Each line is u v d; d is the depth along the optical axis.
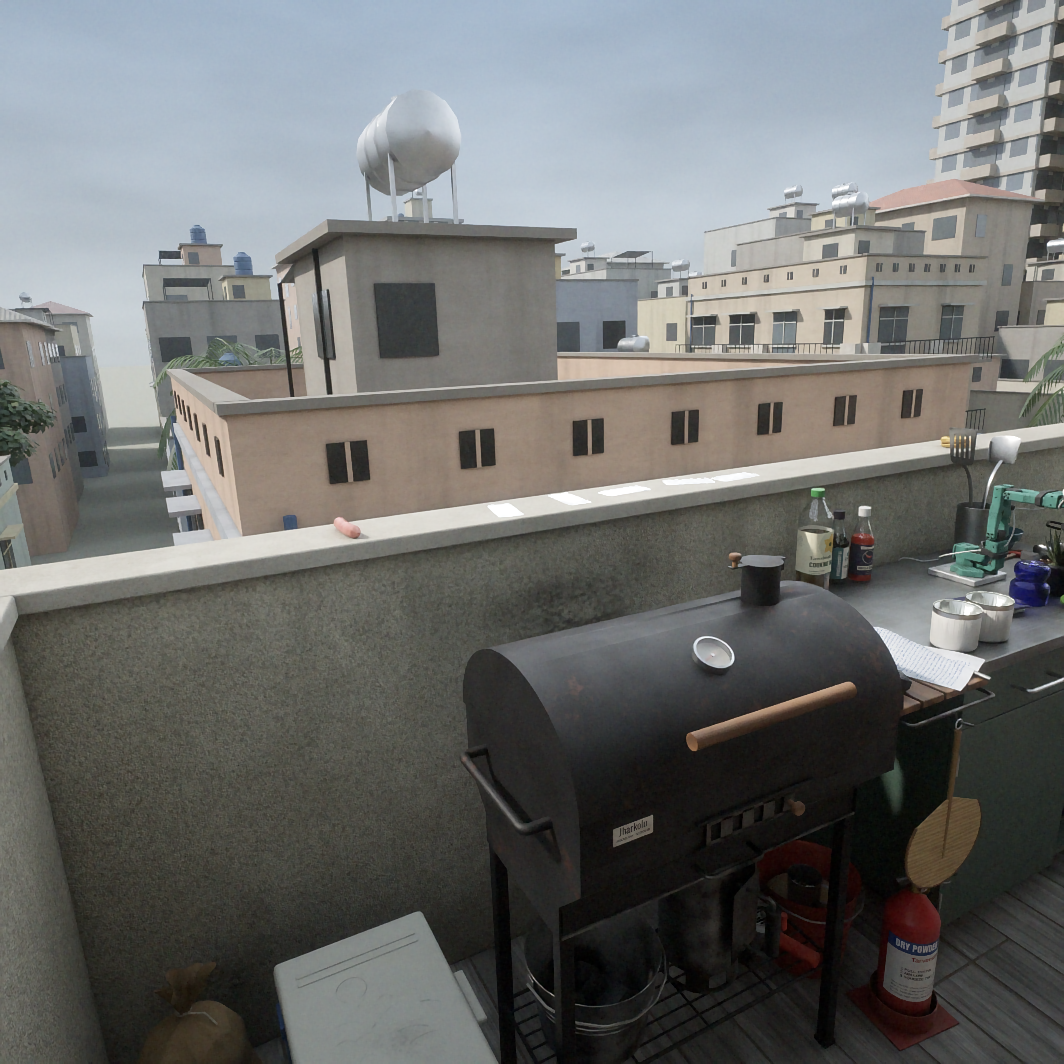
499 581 1.663
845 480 2.072
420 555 1.564
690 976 1.483
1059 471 2.577
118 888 1.429
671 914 1.477
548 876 1.169
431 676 1.637
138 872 1.439
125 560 1.405
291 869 1.585
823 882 1.864
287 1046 1.343
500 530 1.614
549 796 1.120
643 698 1.132
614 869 1.091
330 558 1.457
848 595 1.953
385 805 1.655
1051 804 1.855
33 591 1.243
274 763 1.517
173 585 1.338
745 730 1.093
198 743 1.438
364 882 1.673
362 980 1.382
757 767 1.186
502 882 1.413
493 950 1.872
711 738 1.065
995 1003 1.680
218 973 1.560
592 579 1.778
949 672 1.475
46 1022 1.079
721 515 1.919
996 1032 1.611
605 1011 1.280
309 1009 1.326
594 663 1.172
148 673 1.370
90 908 1.413
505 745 1.243
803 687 1.234
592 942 1.523
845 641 1.315
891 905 1.609
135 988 1.486
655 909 1.987
